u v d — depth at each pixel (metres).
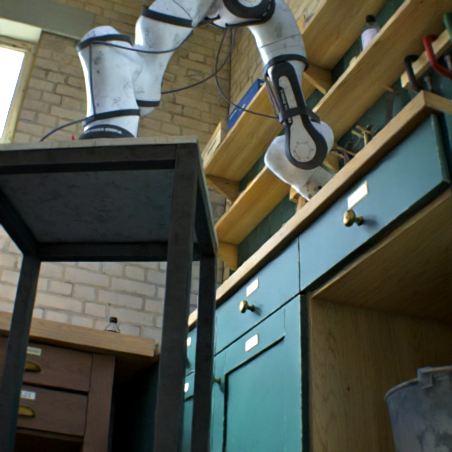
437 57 1.799
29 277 1.374
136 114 1.351
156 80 1.449
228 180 3.270
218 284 3.249
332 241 1.286
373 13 2.277
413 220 1.076
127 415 2.514
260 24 1.502
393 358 1.376
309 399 1.265
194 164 1.059
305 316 1.350
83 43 1.328
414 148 1.082
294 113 1.490
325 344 1.324
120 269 3.070
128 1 3.909
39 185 1.208
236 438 1.518
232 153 3.077
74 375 2.126
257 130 2.917
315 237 1.359
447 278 1.264
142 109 1.475
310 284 1.339
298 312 1.355
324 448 1.213
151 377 2.301
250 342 1.547
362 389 1.309
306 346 1.318
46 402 2.045
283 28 1.504
